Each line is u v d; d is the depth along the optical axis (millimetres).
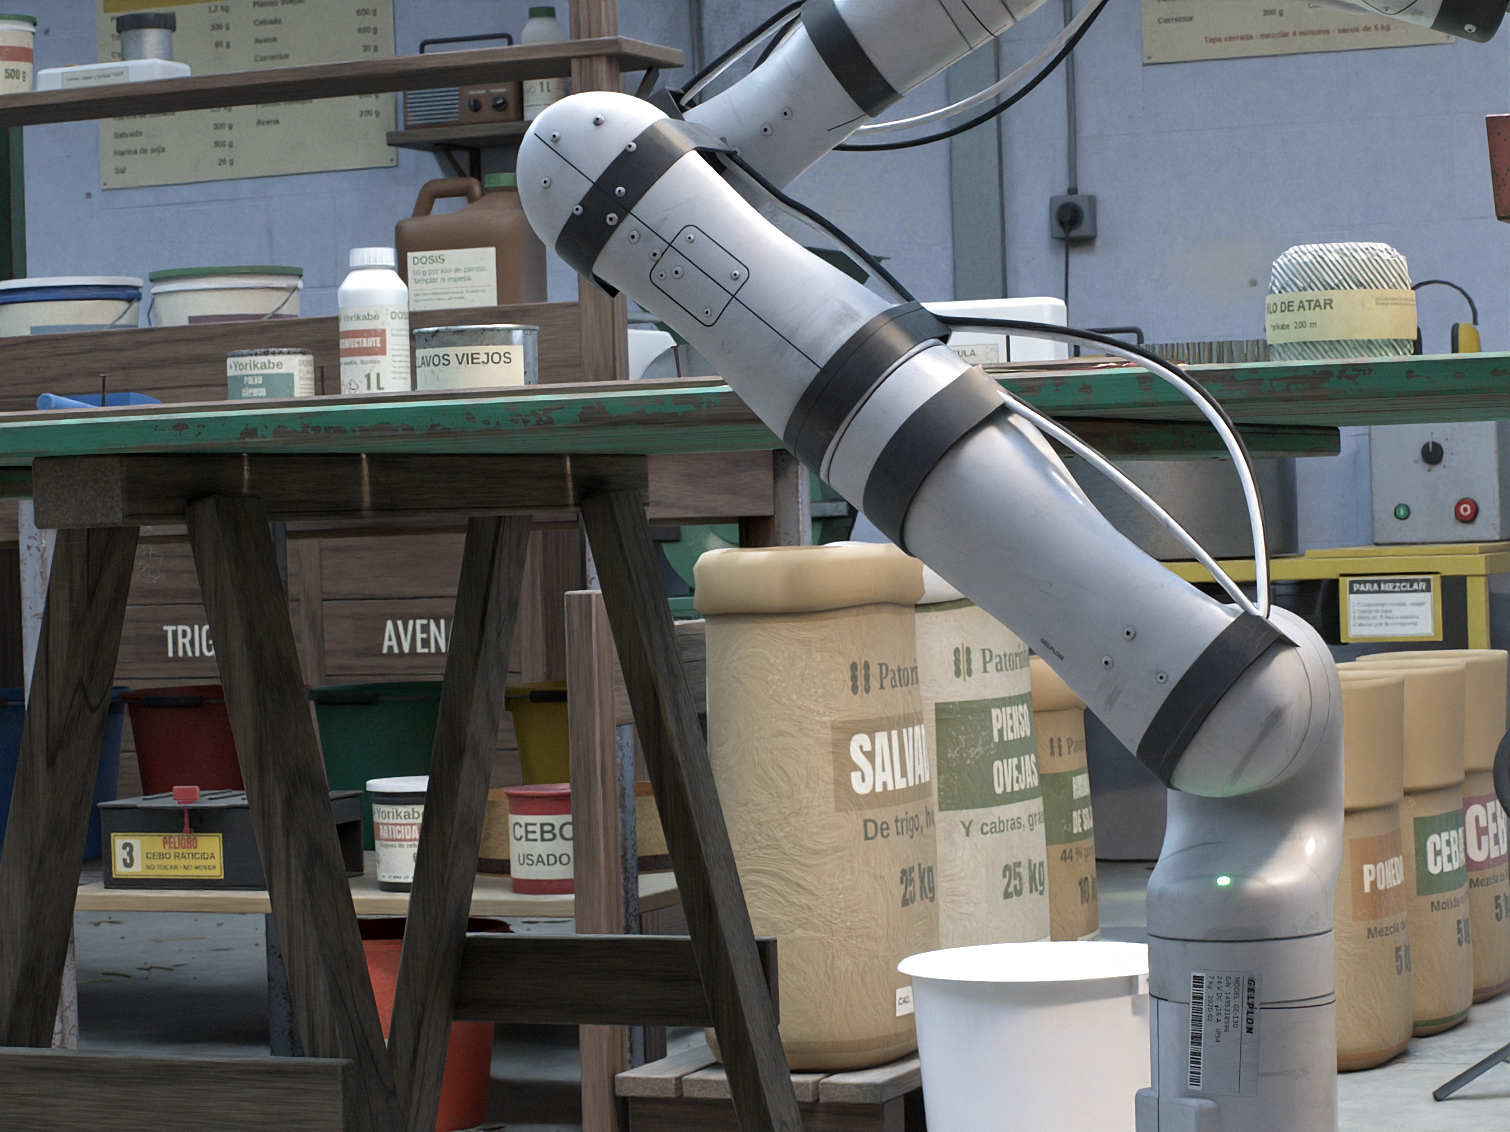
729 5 7871
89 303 5339
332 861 2457
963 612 4230
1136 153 7543
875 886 3915
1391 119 7342
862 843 3908
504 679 3078
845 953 3890
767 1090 2961
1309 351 2660
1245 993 1855
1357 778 4644
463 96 7946
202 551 2445
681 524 5250
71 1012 4531
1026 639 1895
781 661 3899
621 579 2974
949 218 7699
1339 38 7370
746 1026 2957
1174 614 1853
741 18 7862
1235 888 1857
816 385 1924
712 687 3955
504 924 4512
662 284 1961
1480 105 7272
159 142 8401
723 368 1957
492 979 3104
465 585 3027
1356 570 6661
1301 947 1862
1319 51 7387
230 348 5146
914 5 1973
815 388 1925
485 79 5144
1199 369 2108
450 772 3041
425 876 3055
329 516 2623
